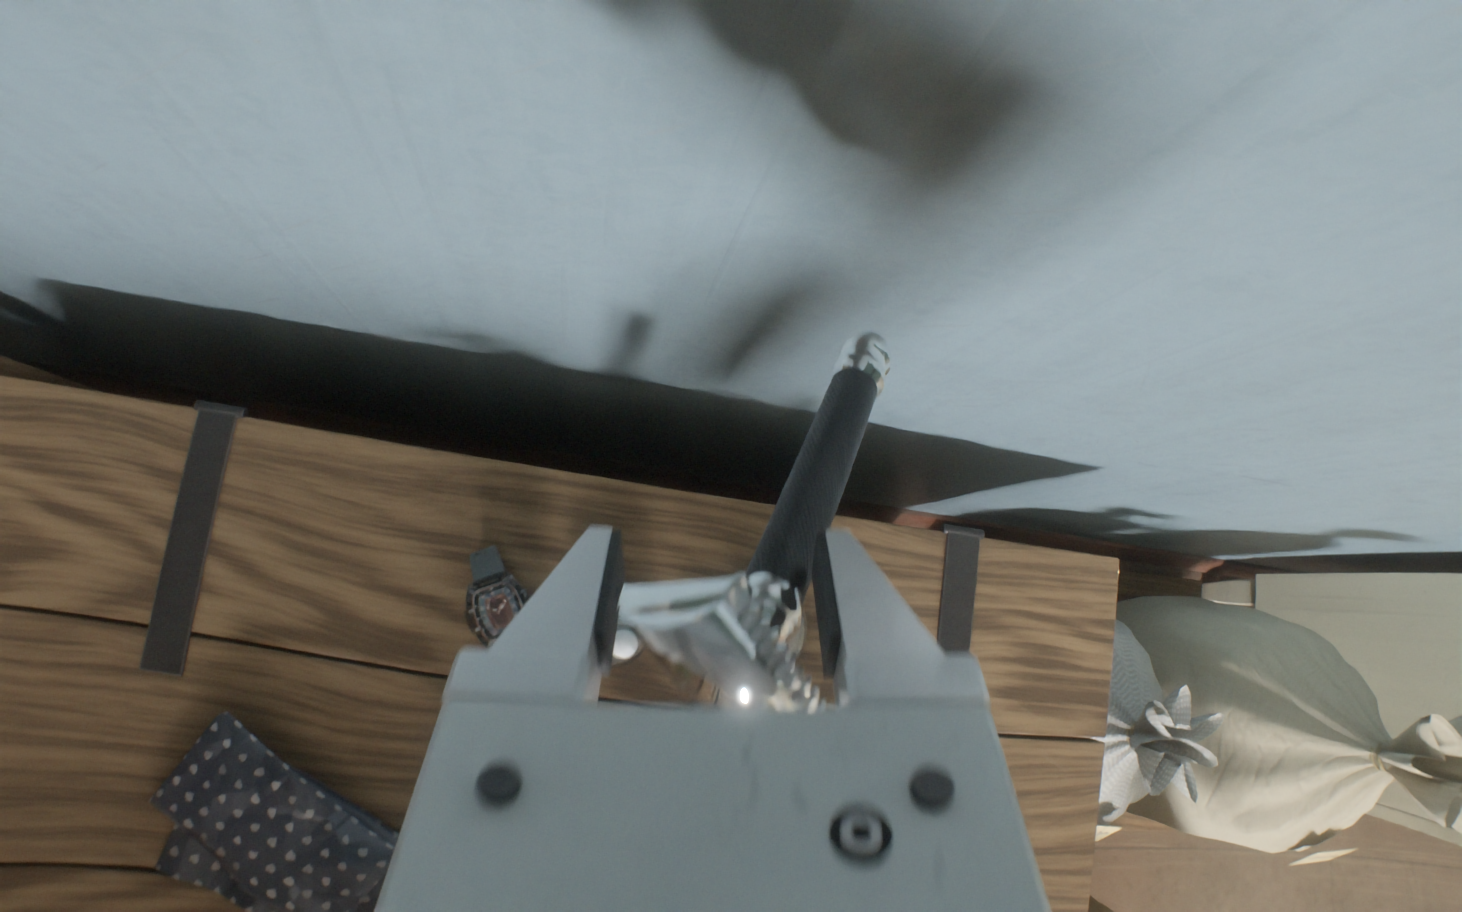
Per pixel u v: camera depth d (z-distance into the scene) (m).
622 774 0.097
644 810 0.092
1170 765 0.757
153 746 0.486
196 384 0.928
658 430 0.820
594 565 0.147
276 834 0.468
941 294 0.382
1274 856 1.241
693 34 0.220
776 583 0.156
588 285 0.438
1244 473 0.642
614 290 0.440
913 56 0.216
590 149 0.293
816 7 0.202
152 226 0.417
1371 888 1.270
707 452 0.907
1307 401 0.440
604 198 0.332
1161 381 0.450
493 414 0.856
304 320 0.577
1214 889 1.208
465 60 0.244
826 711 0.106
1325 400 0.434
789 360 0.525
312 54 0.246
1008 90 0.223
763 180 0.300
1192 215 0.270
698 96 0.251
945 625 0.612
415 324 0.553
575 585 0.142
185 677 0.498
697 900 0.083
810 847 0.088
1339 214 0.251
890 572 0.613
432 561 0.546
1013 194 0.280
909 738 0.101
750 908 0.082
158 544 0.508
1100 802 0.834
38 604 0.486
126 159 0.337
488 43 0.234
